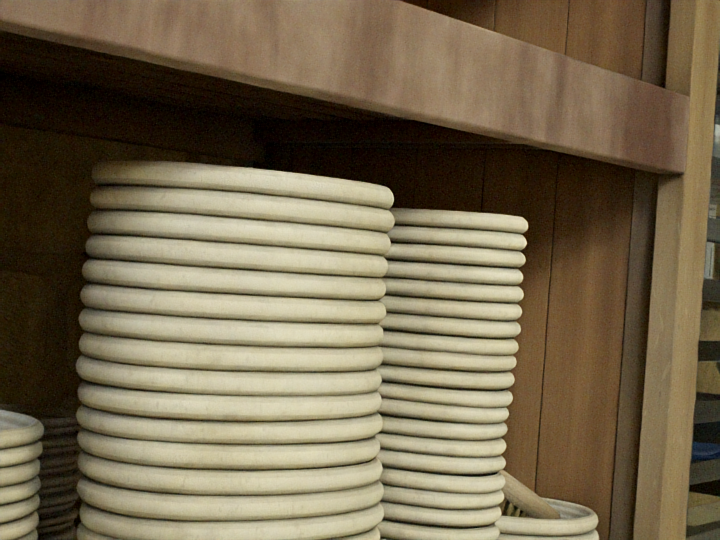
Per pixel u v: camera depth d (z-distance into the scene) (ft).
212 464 3.329
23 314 5.114
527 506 4.610
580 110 4.093
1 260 5.050
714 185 5.840
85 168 5.323
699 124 4.750
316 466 3.495
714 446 6.181
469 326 4.021
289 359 3.395
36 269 5.175
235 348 3.328
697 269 4.801
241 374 3.341
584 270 5.022
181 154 5.719
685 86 4.699
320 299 3.478
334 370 3.515
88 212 5.340
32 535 3.522
